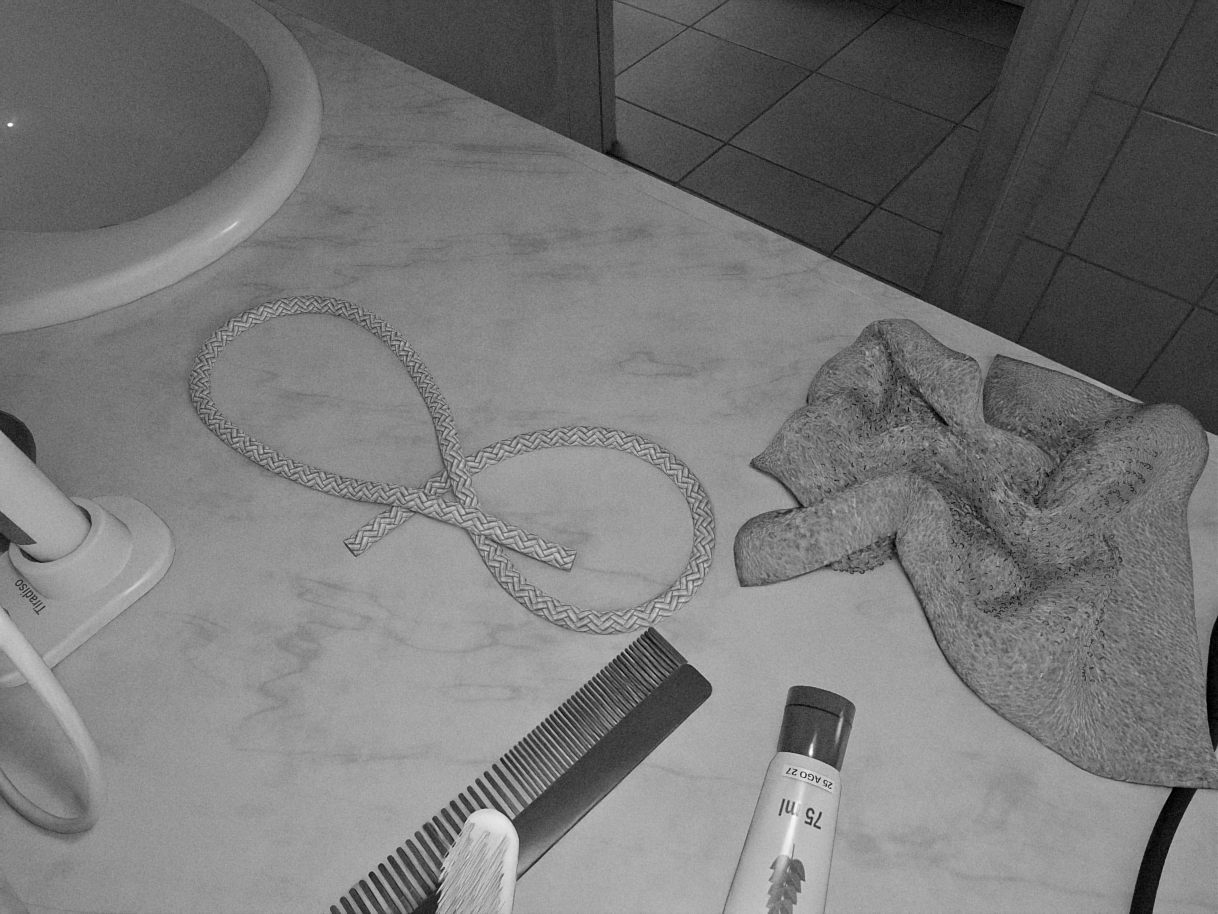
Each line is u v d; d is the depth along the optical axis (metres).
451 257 0.528
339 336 0.489
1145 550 0.383
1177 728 0.333
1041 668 0.327
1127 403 0.429
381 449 0.438
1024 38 1.167
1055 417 0.426
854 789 0.330
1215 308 1.237
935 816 0.323
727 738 0.343
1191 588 0.372
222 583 0.393
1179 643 0.355
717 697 0.353
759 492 0.415
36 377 0.476
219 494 0.423
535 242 0.535
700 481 0.420
